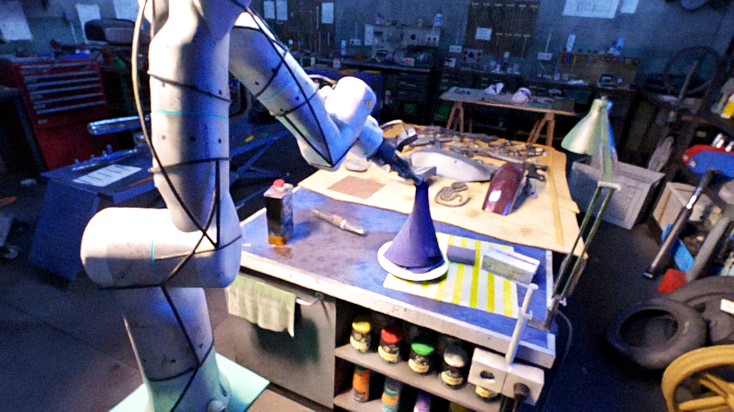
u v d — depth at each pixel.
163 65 0.507
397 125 2.880
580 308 2.205
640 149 4.347
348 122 0.836
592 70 4.954
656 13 4.616
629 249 2.844
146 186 2.199
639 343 1.982
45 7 3.427
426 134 2.694
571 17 4.957
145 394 0.762
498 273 1.235
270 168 3.920
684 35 4.597
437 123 6.094
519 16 5.163
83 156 3.595
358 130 0.866
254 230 1.400
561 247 1.396
